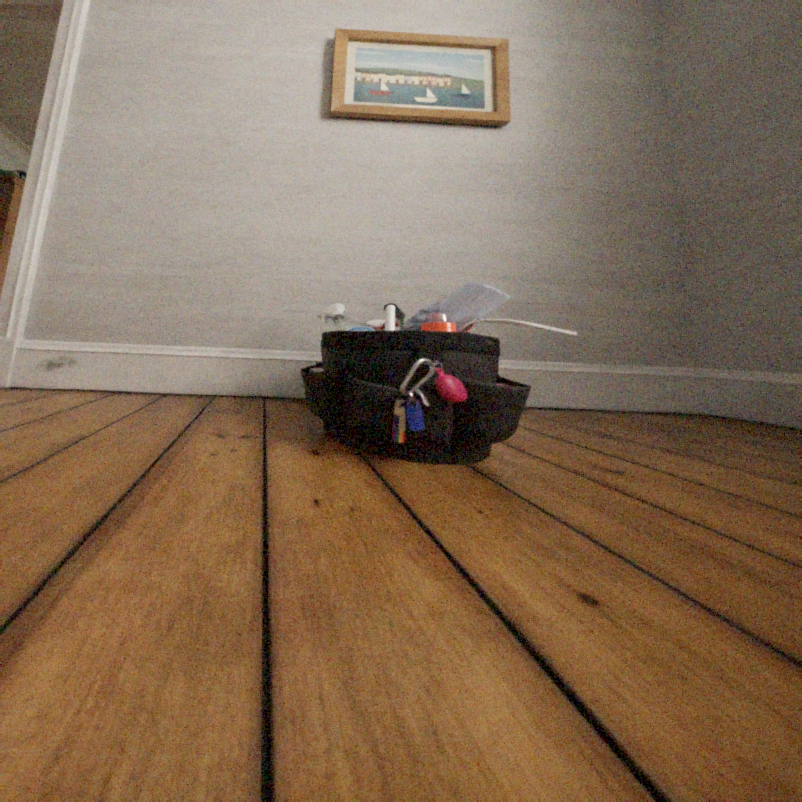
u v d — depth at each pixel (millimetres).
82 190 934
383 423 397
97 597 175
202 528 244
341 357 493
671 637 165
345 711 125
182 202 936
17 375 832
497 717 125
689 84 974
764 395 765
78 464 355
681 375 872
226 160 959
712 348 875
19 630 154
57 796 99
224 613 168
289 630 160
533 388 860
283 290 905
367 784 105
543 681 140
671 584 204
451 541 240
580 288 928
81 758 108
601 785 107
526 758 113
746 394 794
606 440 556
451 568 211
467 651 153
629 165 991
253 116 983
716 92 911
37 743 111
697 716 129
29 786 101
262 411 673
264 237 927
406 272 922
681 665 150
